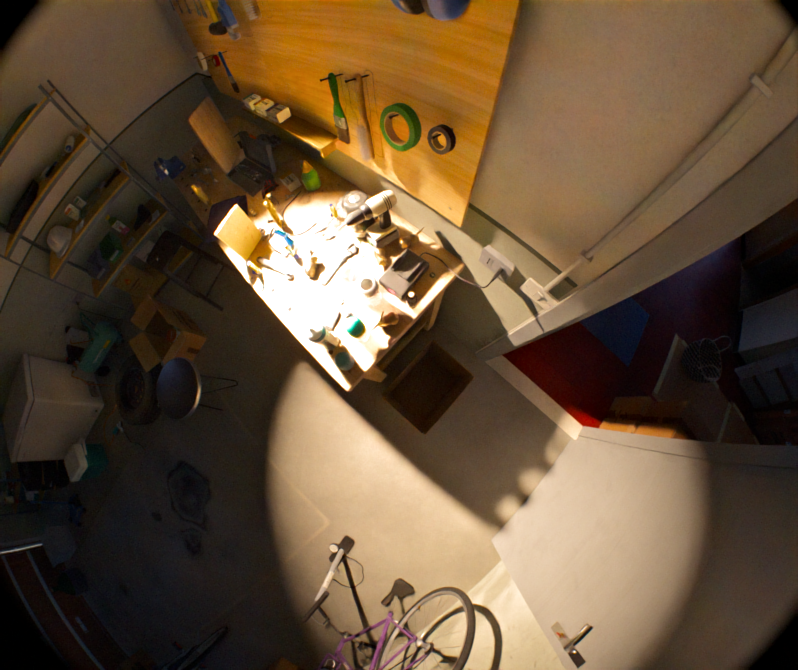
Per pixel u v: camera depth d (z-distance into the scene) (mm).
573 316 686
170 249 1306
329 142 768
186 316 1796
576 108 298
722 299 1850
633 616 378
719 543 328
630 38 163
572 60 241
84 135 670
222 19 441
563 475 1335
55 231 853
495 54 285
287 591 1250
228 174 1103
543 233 566
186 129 1421
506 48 267
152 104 1069
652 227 344
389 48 381
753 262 1805
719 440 1435
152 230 1465
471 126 436
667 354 1707
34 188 588
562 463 1434
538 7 202
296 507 1456
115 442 1512
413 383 1694
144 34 660
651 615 333
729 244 2079
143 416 1438
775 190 130
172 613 1039
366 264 954
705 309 1819
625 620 386
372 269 948
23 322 889
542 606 688
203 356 1759
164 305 1589
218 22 473
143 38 676
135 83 863
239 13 455
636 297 1860
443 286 925
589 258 498
